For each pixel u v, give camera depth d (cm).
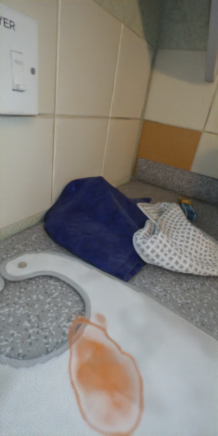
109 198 33.1
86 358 17.0
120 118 48.3
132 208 36.4
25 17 20.9
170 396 15.7
